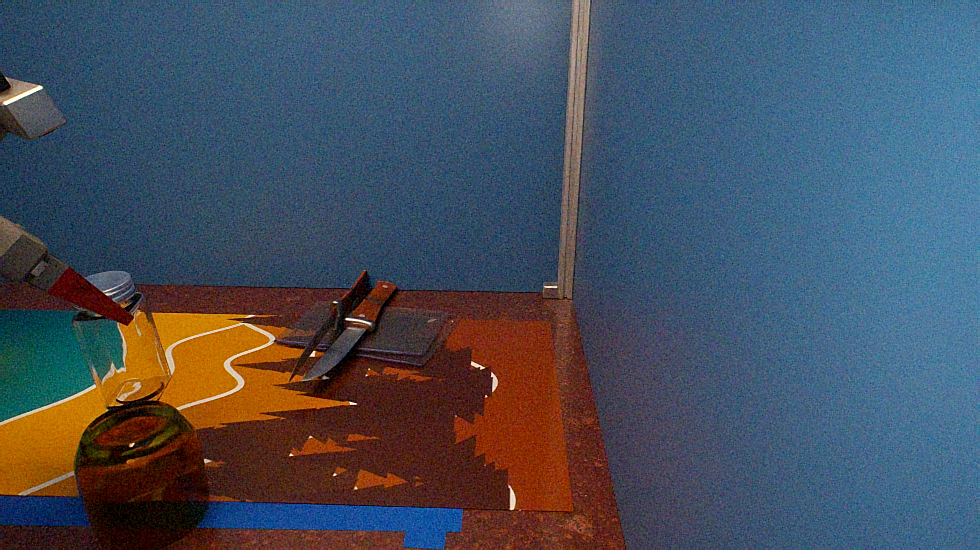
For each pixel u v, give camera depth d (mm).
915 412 133
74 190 830
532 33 738
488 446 546
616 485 486
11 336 729
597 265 613
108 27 751
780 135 202
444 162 799
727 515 244
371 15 737
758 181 220
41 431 561
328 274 863
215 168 812
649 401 380
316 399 612
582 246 742
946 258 125
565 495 490
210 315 786
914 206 135
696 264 290
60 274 400
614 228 519
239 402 606
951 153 124
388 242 843
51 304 815
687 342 302
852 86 160
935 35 129
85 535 450
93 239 855
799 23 191
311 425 573
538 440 555
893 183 142
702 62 287
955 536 121
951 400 122
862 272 154
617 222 505
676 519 315
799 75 190
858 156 157
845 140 163
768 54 213
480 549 441
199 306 813
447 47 747
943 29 127
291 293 855
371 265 856
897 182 141
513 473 514
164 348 705
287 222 837
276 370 663
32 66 771
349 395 619
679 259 319
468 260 848
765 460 209
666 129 351
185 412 590
